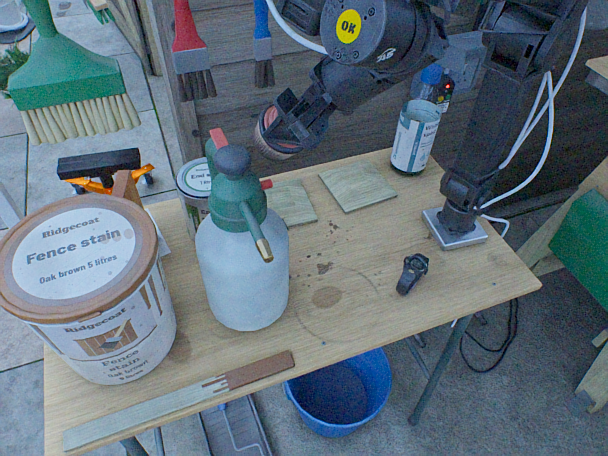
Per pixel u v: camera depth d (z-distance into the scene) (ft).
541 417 4.384
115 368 1.977
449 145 4.828
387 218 2.868
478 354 4.804
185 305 2.410
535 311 5.174
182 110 3.326
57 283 1.659
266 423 4.280
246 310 2.128
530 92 4.687
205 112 3.454
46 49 1.876
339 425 3.587
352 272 2.582
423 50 1.199
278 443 4.165
